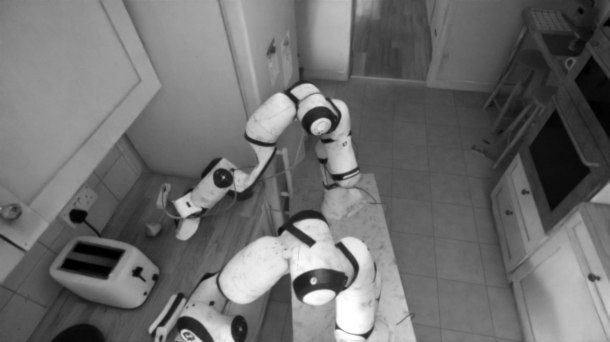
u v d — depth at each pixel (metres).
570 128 1.430
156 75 1.058
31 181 0.699
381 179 2.626
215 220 1.339
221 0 0.875
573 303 1.399
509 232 1.995
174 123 1.264
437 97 3.313
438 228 2.323
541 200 1.665
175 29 0.951
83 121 0.811
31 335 1.064
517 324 1.898
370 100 3.301
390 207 2.448
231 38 0.956
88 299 1.107
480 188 2.548
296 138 1.808
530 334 1.675
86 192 1.188
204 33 0.945
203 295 0.870
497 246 2.223
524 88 2.880
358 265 0.722
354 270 0.710
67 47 0.746
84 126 0.816
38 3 0.671
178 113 1.217
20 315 1.030
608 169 1.242
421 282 2.070
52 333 1.067
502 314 1.935
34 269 1.059
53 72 0.720
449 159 2.754
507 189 2.070
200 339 0.812
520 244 1.836
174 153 1.411
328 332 1.206
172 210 1.376
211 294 0.879
